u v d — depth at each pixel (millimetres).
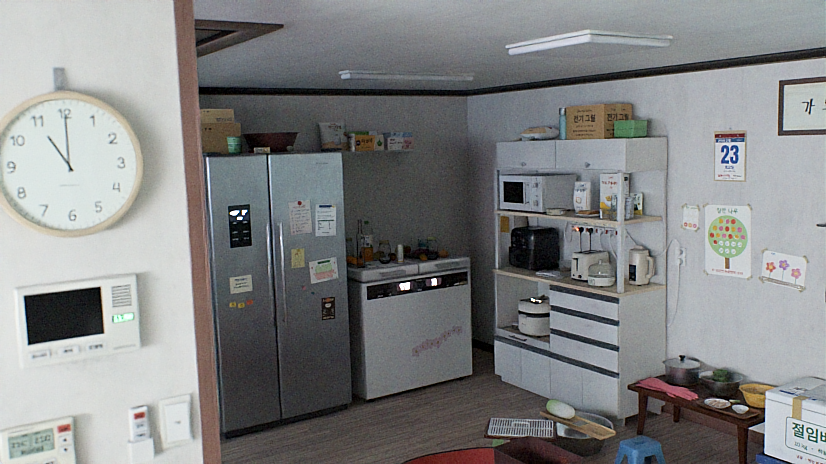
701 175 4604
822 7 2593
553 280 5124
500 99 6109
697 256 4679
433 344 5562
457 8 2385
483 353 6494
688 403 4282
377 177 6057
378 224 6096
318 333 5005
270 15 2406
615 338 4680
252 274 4722
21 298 1539
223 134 4900
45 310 1564
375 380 5314
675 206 4783
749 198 4351
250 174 4664
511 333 5524
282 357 4878
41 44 1547
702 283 4665
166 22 1678
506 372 5606
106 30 1612
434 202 6377
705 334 4679
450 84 5674
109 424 1680
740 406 4152
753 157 4308
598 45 3100
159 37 1672
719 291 4570
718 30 3102
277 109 5553
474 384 5682
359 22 2602
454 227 6510
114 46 1623
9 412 1569
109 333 1637
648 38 3157
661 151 4747
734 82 4366
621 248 4618
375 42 3140
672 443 4491
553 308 5139
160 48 1675
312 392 5015
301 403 4978
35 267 1574
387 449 4534
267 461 4416
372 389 5307
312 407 5024
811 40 3560
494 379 5785
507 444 3964
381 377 5340
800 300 4149
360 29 2765
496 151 6208
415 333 5468
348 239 5640
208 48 3062
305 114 5676
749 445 4428
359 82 5213
